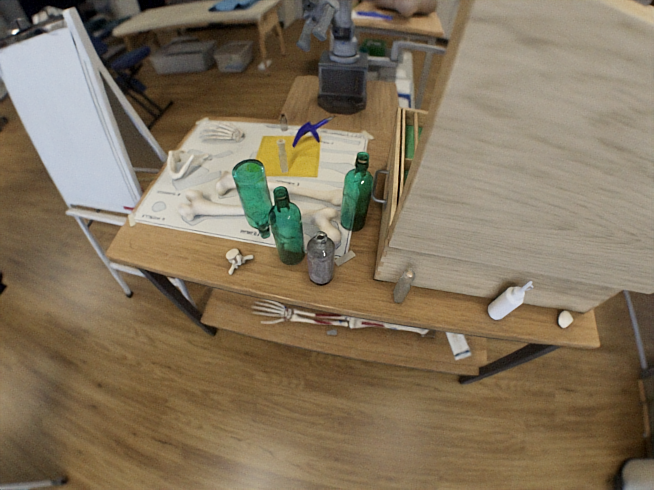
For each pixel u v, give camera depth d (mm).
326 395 1242
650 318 1334
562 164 226
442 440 1110
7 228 1808
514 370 1259
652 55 113
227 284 665
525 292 577
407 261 576
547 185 257
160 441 1103
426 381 1261
